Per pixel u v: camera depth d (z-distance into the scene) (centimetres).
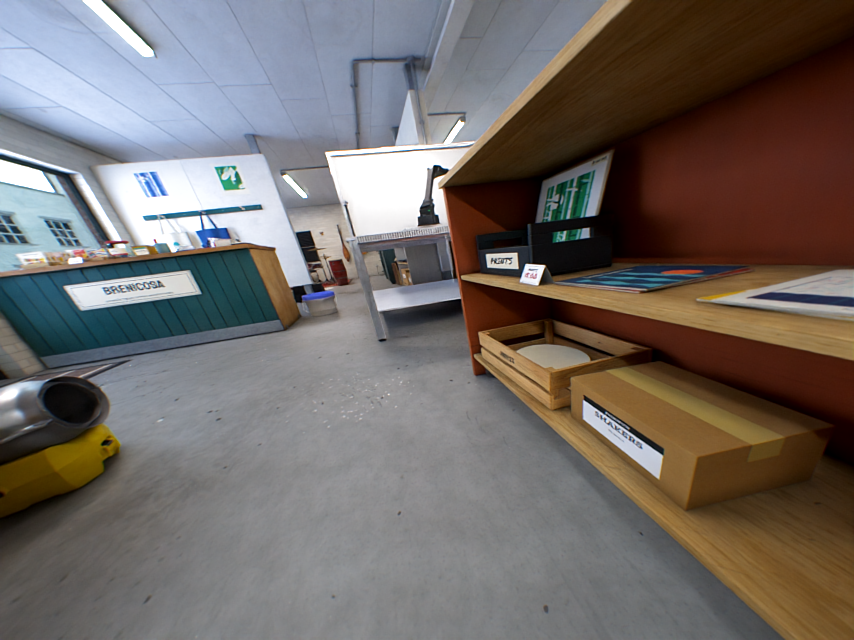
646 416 39.1
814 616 24.7
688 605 32.9
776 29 26.7
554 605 34.5
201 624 37.3
